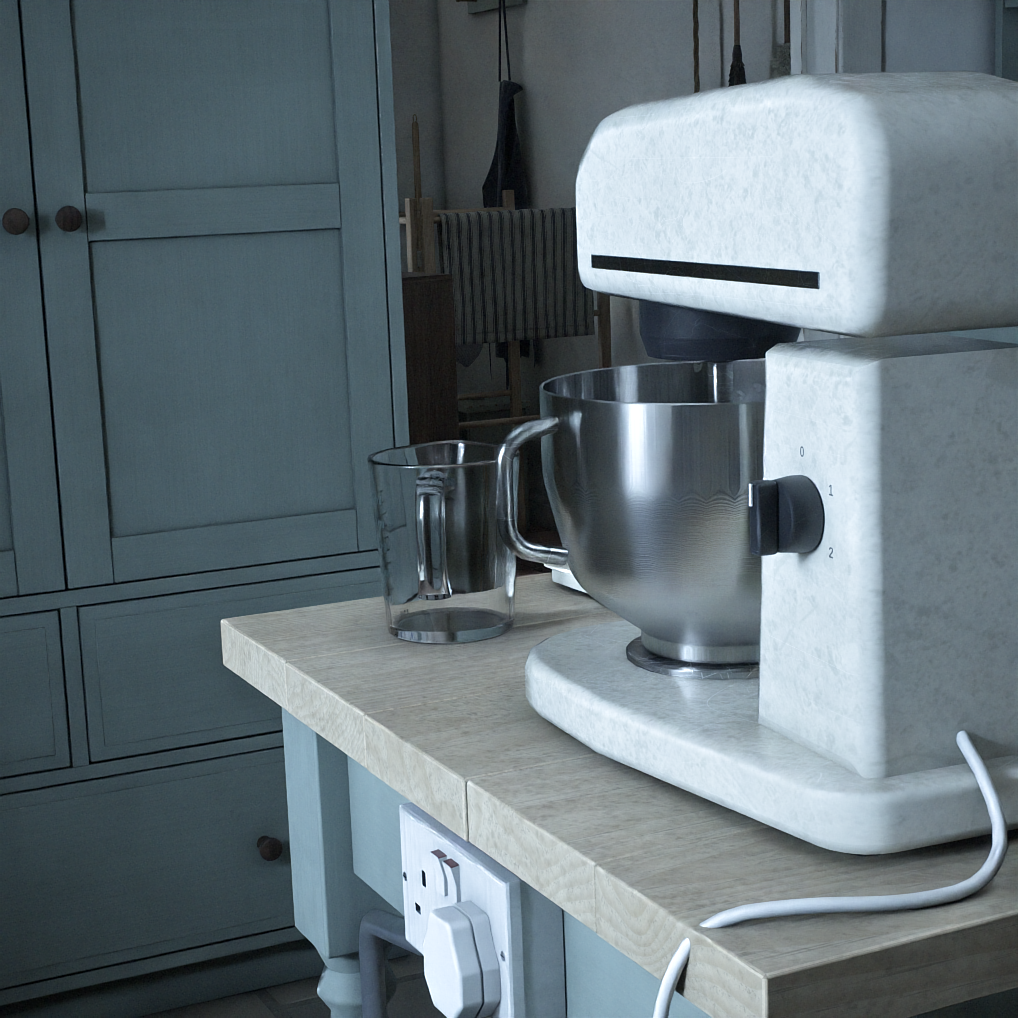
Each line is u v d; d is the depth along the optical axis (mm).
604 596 1040
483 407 6040
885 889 833
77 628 2573
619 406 986
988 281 838
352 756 1155
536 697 1083
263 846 2700
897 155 808
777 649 927
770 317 893
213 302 2596
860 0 3565
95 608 2579
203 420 2615
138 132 2517
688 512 981
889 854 874
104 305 2531
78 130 2475
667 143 962
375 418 2717
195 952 2719
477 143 6385
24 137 2446
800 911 797
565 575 1423
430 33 6557
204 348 2600
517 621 1339
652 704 997
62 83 2457
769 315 893
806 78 858
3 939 2590
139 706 2625
